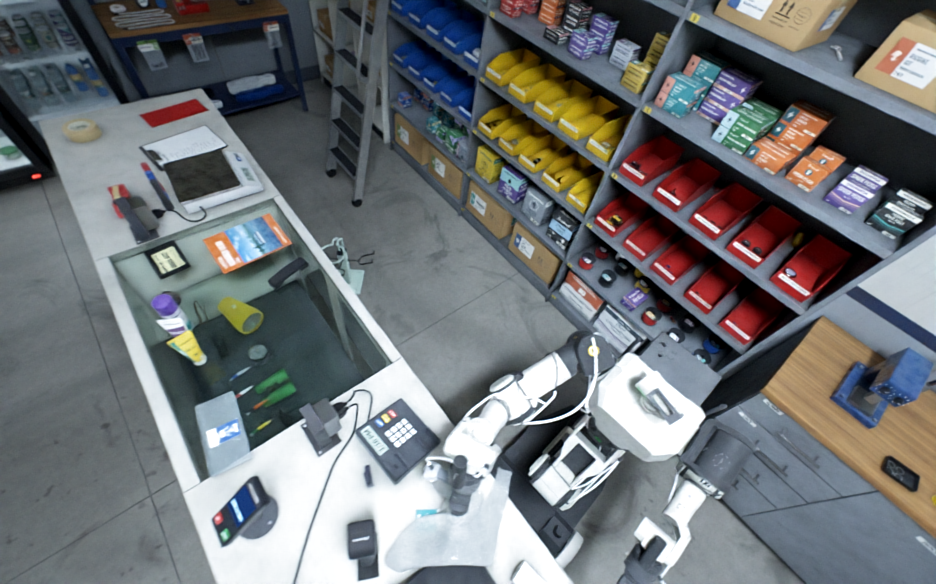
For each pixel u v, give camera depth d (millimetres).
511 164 2657
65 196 2916
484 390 2415
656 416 1093
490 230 3029
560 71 2277
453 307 2739
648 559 1176
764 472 1808
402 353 2495
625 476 2212
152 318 1720
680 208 1806
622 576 1237
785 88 1610
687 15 1417
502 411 1125
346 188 3304
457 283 2862
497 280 2920
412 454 1214
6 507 1826
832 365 1709
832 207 1389
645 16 1886
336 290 1670
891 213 1294
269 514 1116
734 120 1485
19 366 2189
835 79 1203
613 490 2162
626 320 2395
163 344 1653
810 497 1685
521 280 2945
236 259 1612
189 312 1973
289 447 1229
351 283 2751
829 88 1513
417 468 1236
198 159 1820
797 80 1572
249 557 1061
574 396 2458
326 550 1088
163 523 1853
